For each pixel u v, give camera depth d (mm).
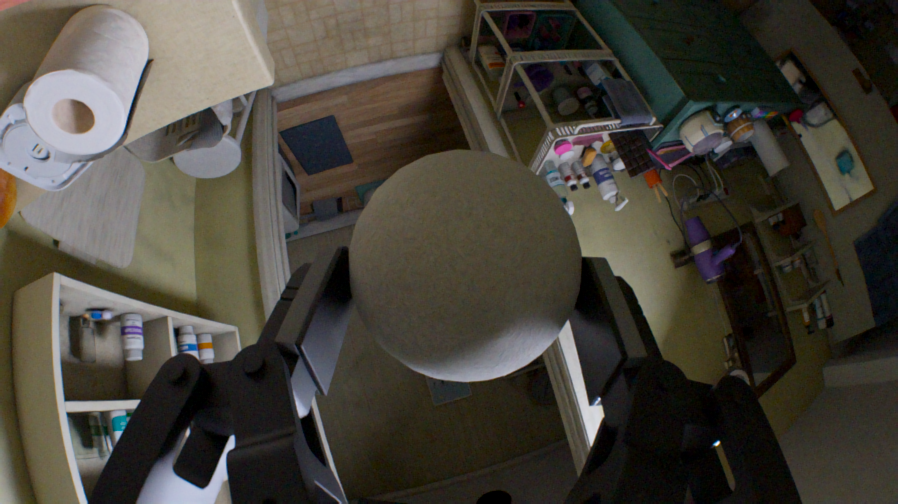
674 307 1092
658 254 1153
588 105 1203
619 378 67
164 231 883
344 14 1087
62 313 406
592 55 1018
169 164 956
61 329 397
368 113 1687
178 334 746
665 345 1046
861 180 914
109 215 591
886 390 572
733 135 958
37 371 257
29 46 122
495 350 74
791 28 1069
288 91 1355
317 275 83
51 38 135
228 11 231
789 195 1301
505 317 71
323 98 1481
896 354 582
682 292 1112
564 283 77
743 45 1052
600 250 1142
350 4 1052
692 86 869
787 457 774
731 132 959
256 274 1045
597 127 907
